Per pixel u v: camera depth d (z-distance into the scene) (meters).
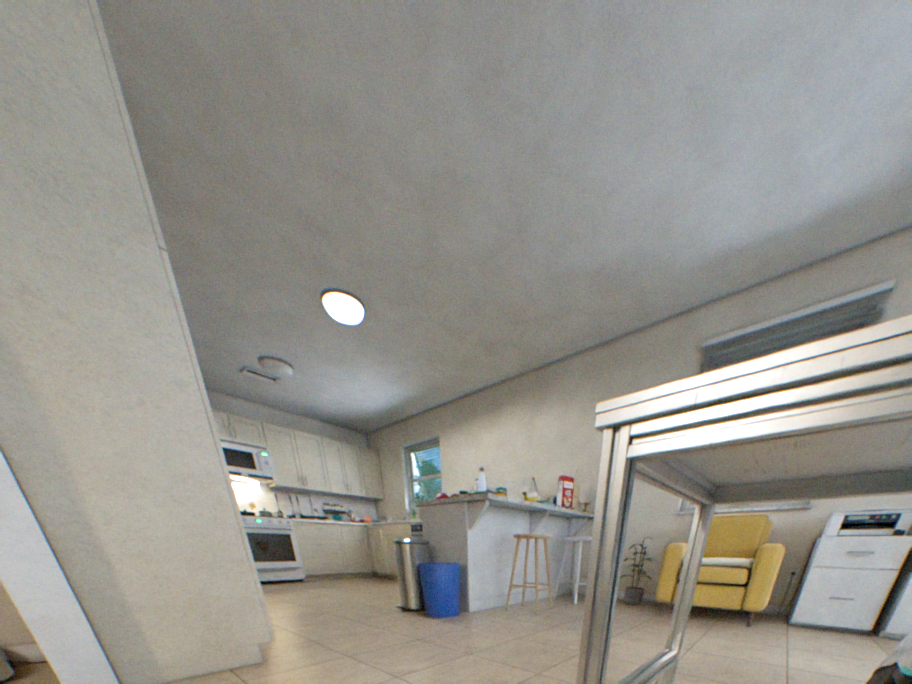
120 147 0.969
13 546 0.958
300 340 3.191
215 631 1.425
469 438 4.464
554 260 2.266
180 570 1.294
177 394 1.173
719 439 0.403
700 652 1.849
